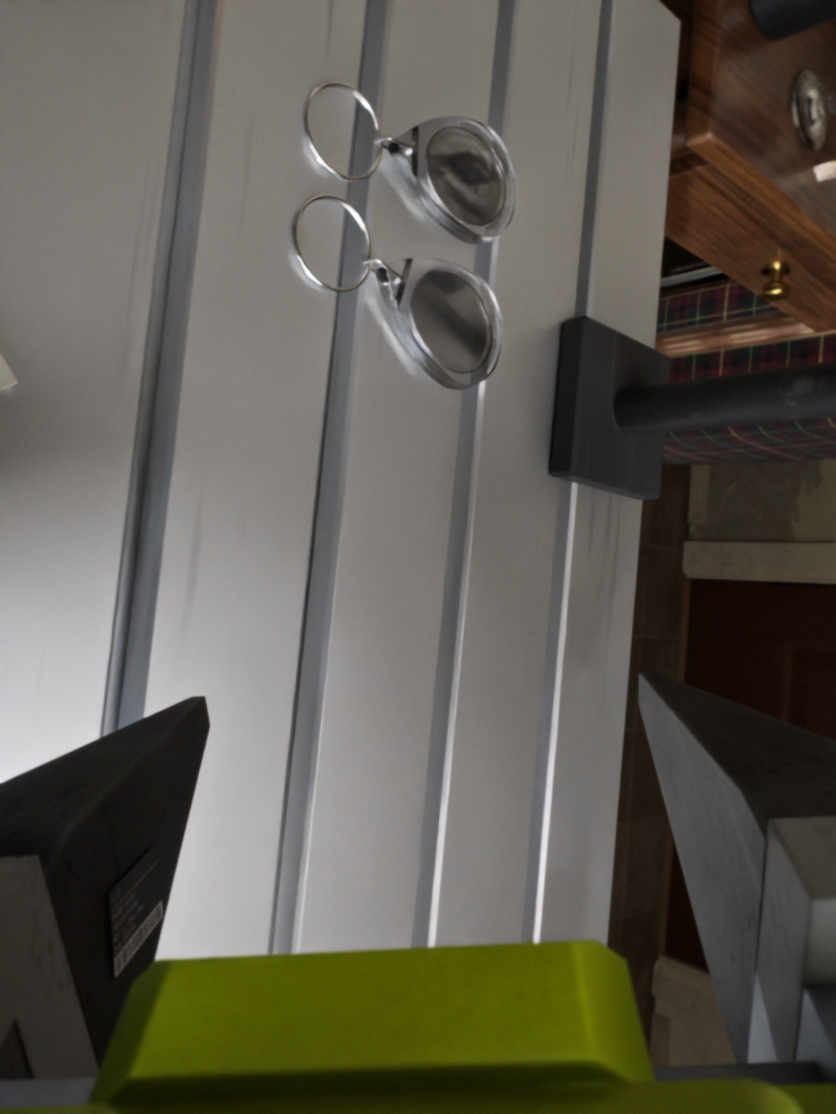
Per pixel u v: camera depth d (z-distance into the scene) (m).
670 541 2.080
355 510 0.275
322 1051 0.055
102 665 0.221
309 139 0.258
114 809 0.113
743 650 2.020
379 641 0.283
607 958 0.064
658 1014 2.056
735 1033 0.107
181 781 0.139
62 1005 0.096
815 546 1.896
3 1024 0.084
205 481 0.239
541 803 0.345
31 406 0.208
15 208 0.205
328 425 0.279
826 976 0.083
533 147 0.329
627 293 0.373
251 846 0.252
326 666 0.269
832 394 0.287
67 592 0.215
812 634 1.914
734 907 0.104
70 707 0.216
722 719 0.124
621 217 0.369
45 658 0.211
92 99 0.216
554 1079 0.054
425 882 0.306
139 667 0.230
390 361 0.284
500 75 0.324
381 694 0.284
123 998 0.112
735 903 0.103
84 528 0.217
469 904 0.314
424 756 0.297
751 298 1.360
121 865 0.114
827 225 0.738
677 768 0.128
